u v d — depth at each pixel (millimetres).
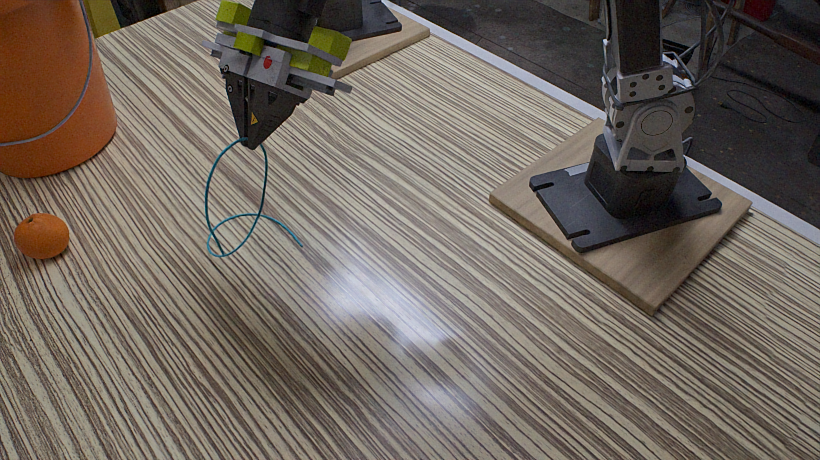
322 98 879
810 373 550
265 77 470
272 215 706
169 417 525
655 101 554
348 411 530
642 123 568
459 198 725
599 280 634
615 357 567
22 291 625
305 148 796
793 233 681
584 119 840
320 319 600
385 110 856
